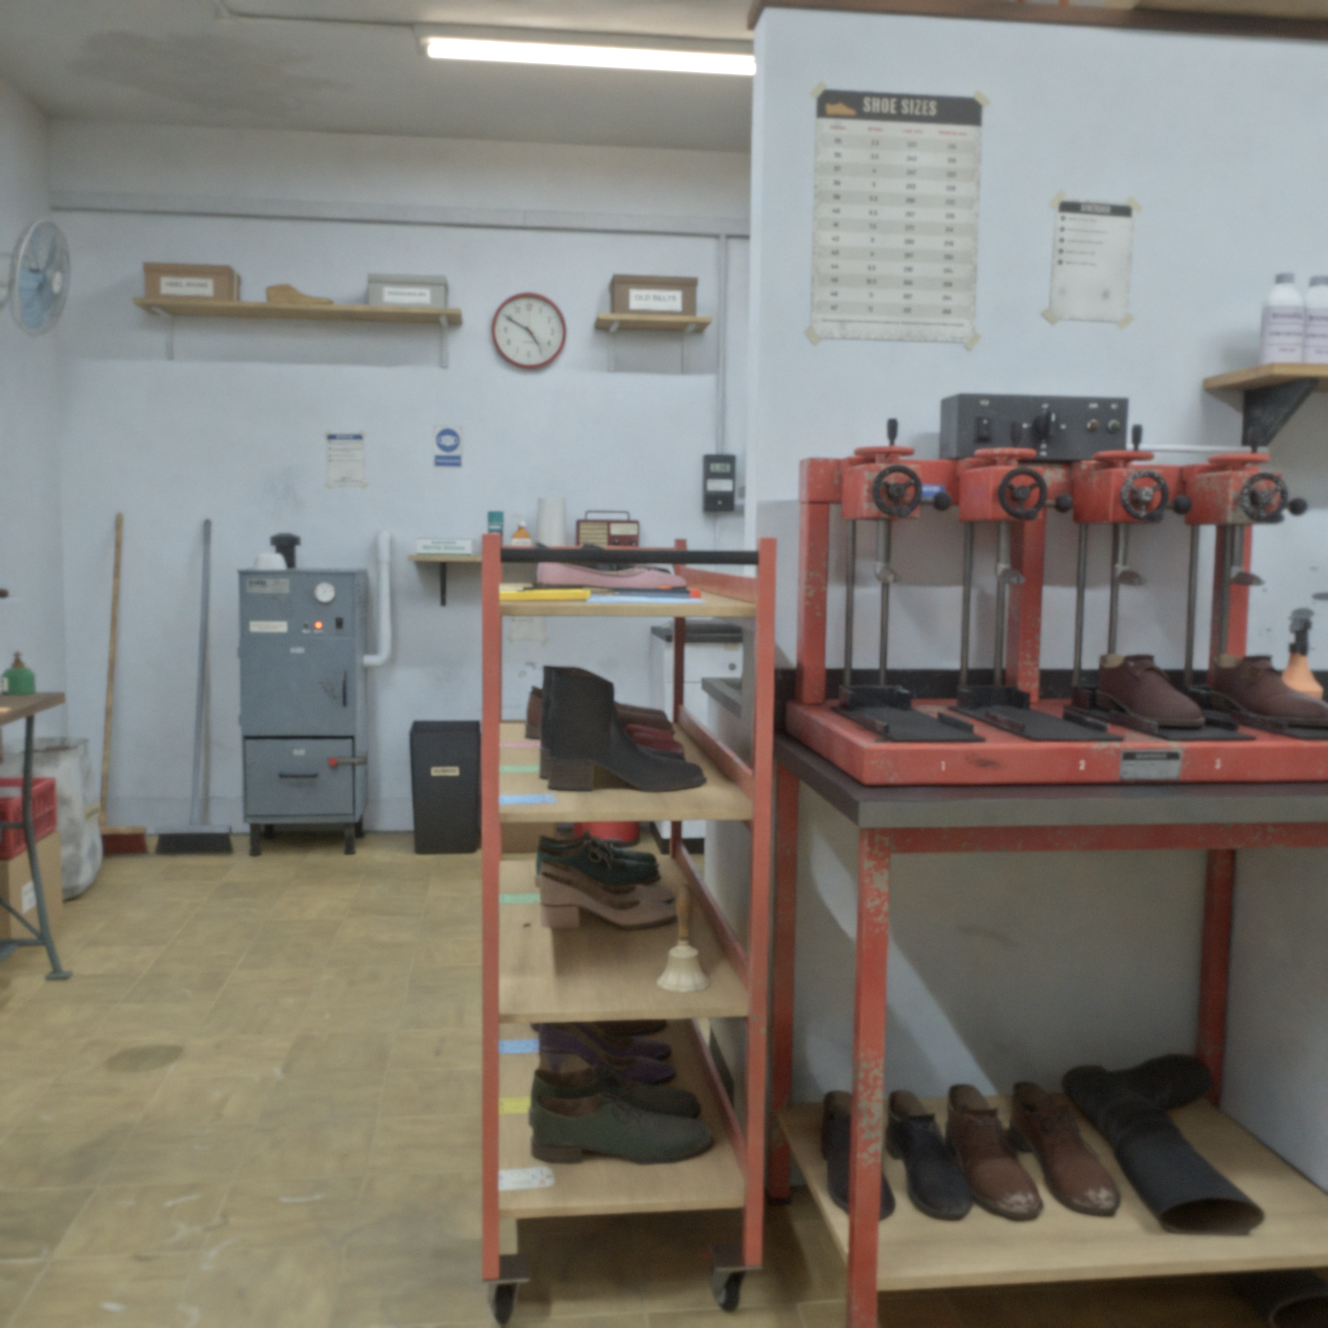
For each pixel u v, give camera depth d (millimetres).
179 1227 2223
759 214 2232
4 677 3369
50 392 4856
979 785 1777
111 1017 3189
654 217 5087
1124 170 2282
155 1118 2638
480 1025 3167
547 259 5099
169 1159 2466
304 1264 2115
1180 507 2063
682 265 5162
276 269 4985
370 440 5087
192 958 3643
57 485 4933
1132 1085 2260
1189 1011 2452
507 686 5242
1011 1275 1804
